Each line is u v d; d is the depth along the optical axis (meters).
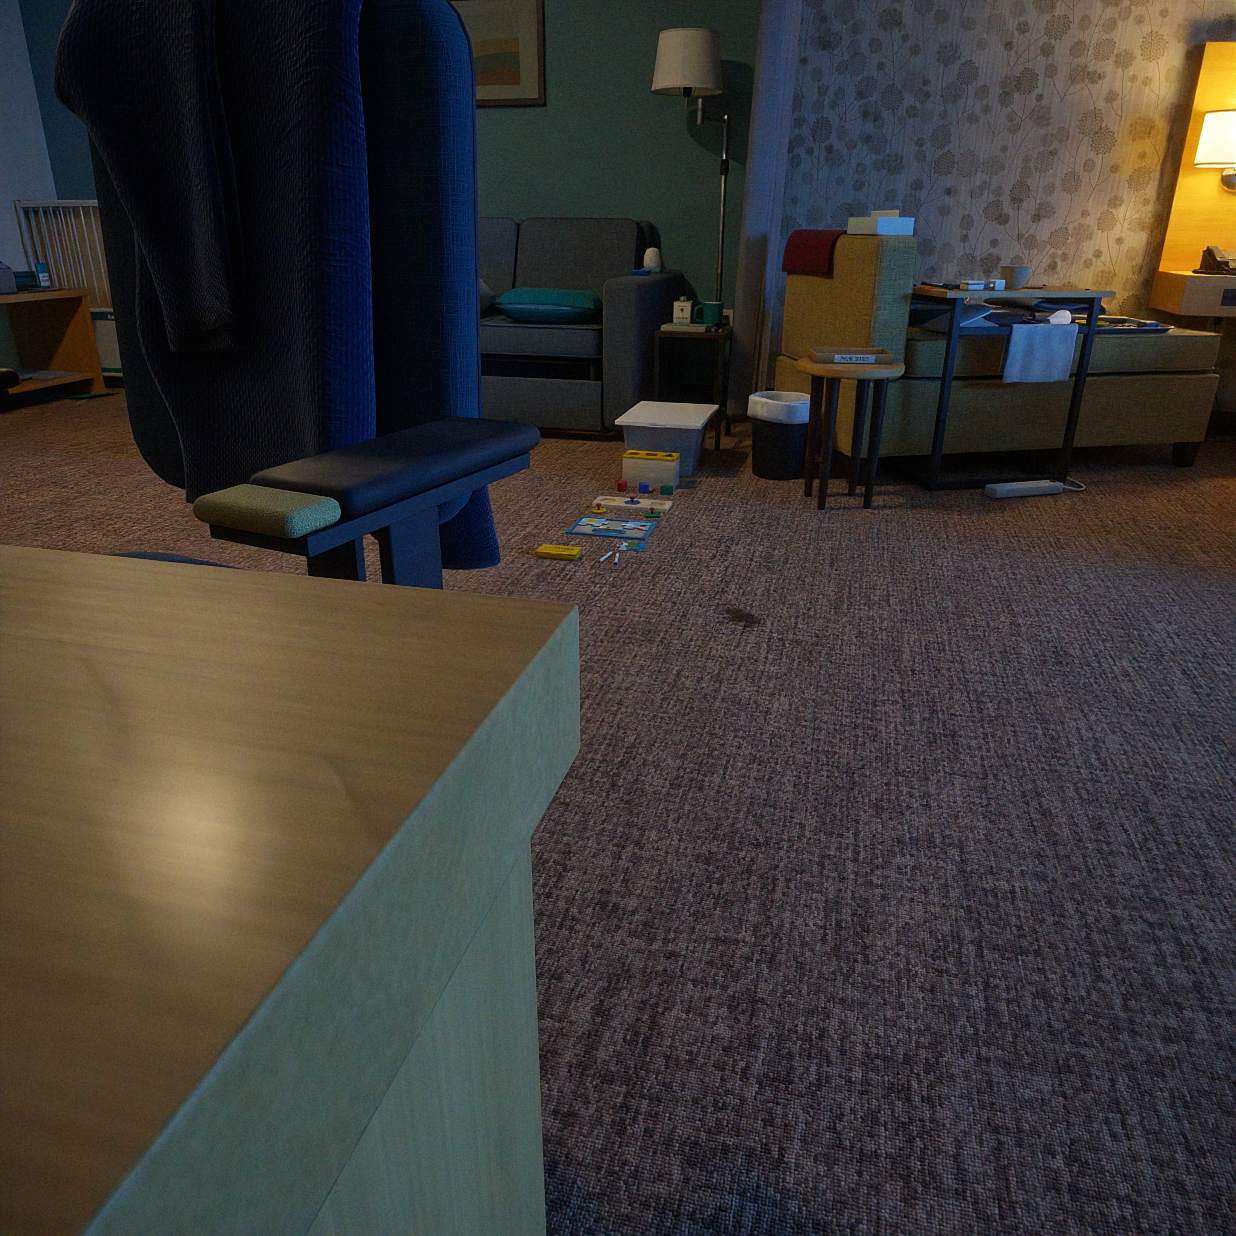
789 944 1.140
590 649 1.929
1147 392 3.289
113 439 3.760
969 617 2.105
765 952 1.127
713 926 1.169
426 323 0.755
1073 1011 1.043
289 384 0.785
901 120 3.877
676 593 2.227
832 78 3.879
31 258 4.798
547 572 2.353
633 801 1.422
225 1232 0.080
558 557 2.436
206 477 0.860
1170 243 3.767
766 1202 0.835
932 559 2.472
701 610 2.130
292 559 2.428
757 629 2.032
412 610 0.167
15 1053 0.077
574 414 3.728
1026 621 2.087
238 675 0.142
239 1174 0.081
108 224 0.878
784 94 3.554
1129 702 1.732
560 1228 0.811
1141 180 3.750
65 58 0.752
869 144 3.939
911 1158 0.876
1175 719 1.672
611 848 1.314
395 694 0.137
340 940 0.095
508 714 0.139
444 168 0.712
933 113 3.839
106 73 0.758
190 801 0.111
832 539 2.622
